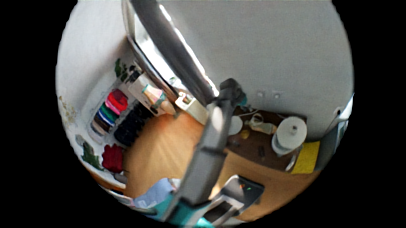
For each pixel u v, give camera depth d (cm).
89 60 73.1
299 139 17.7
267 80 45.4
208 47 57.7
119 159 124.4
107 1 31.5
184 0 38.7
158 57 220.5
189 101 142.4
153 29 46.9
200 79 73.2
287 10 16.4
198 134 166.9
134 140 227.9
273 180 37.3
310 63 20.7
